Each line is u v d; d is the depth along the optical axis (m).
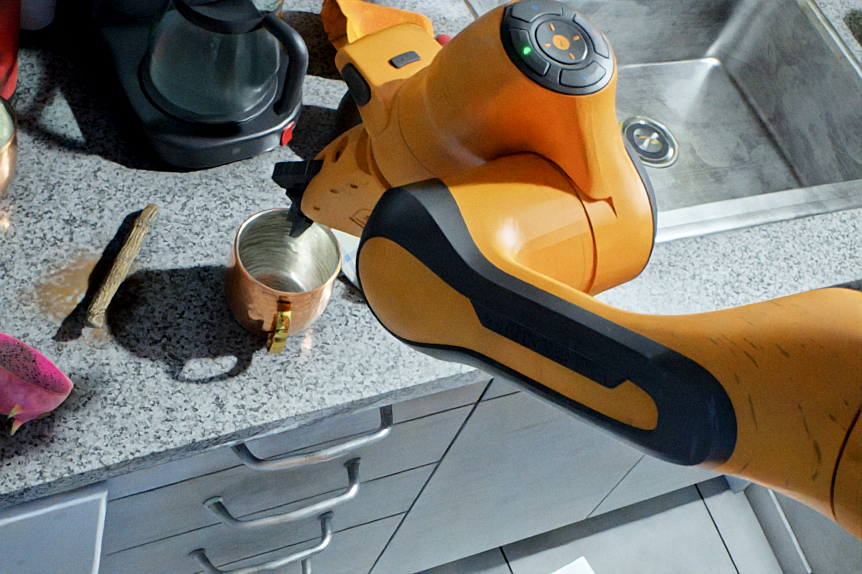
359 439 1.275
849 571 2.116
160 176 1.230
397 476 1.532
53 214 1.187
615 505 2.052
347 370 1.186
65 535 1.201
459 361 0.716
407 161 0.804
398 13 1.339
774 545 2.285
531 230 0.703
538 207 0.707
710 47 1.714
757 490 2.291
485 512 1.806
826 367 0.570
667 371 0.599
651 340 0.611
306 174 0.920
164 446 1.116
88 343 1.140
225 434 1.135
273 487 1.412
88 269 1.170
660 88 1.682
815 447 0.577
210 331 1.172
